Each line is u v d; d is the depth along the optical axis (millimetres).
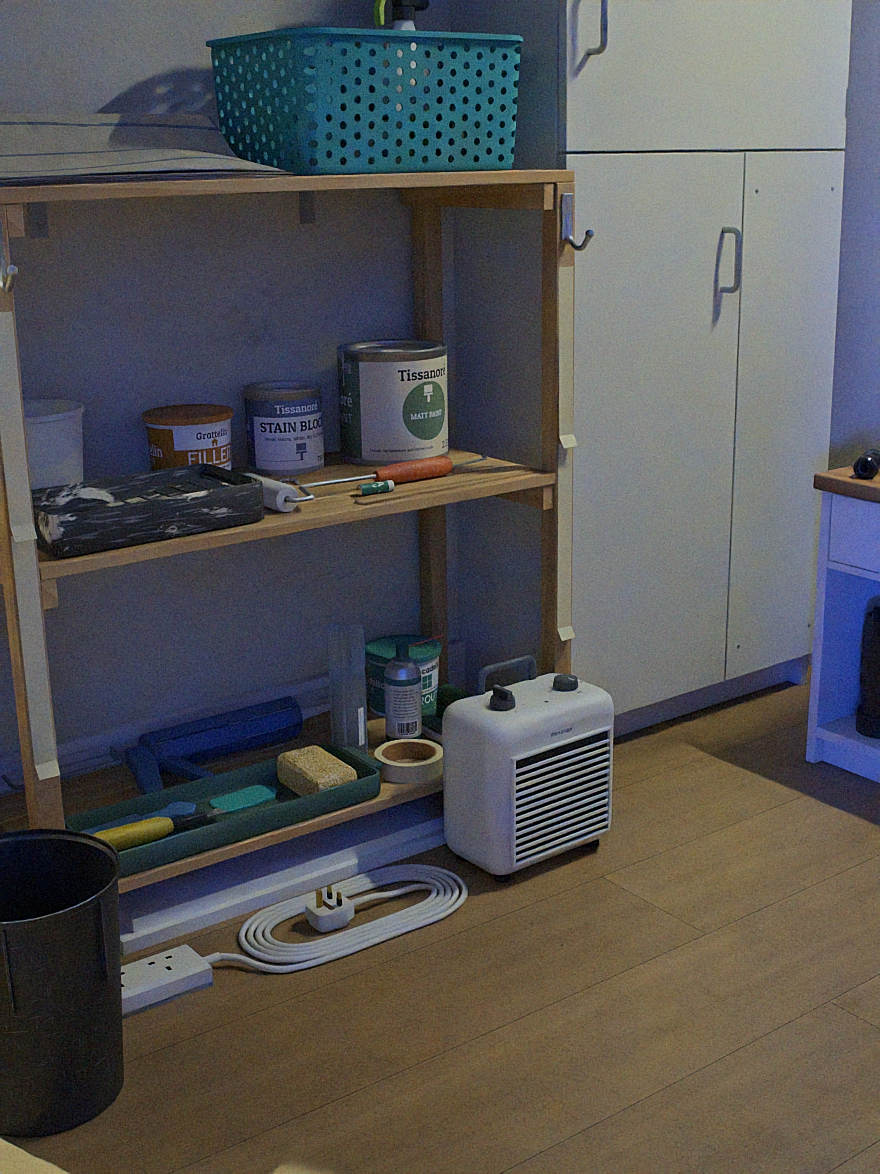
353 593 2264
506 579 2276
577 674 2226
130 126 1754
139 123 1766
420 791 1972
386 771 1990
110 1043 1453
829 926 1789
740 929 1787
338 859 1934
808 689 2574
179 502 1674
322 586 2227
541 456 2152
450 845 1958
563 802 1920
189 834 1772
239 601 2145
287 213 2050
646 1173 1359
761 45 2166
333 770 1907
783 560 2458
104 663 2036
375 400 2026
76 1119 1435
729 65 2136
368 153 1787
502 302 2160
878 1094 1465
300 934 1796
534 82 2014
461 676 2410
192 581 2091
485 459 2079
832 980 1671
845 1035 1566
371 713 2233
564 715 1899
